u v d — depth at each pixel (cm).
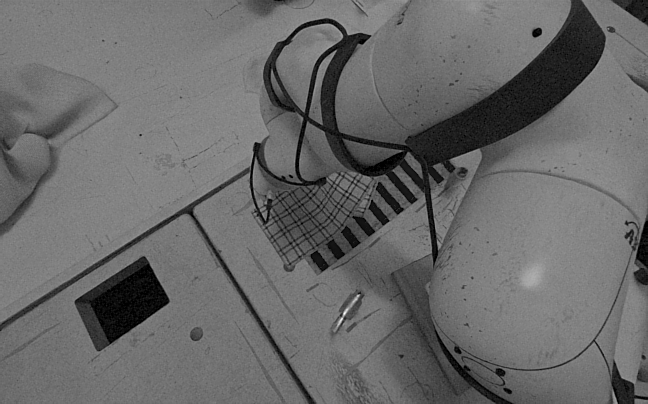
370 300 54.5
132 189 61.7
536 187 14.3
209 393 49.2
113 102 67.7
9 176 55.8
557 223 13.2
